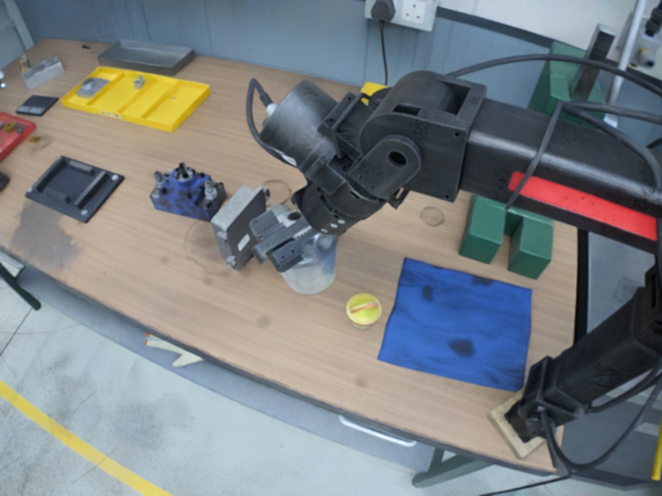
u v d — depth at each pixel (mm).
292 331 638
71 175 816
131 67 1076
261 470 1287
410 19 808
